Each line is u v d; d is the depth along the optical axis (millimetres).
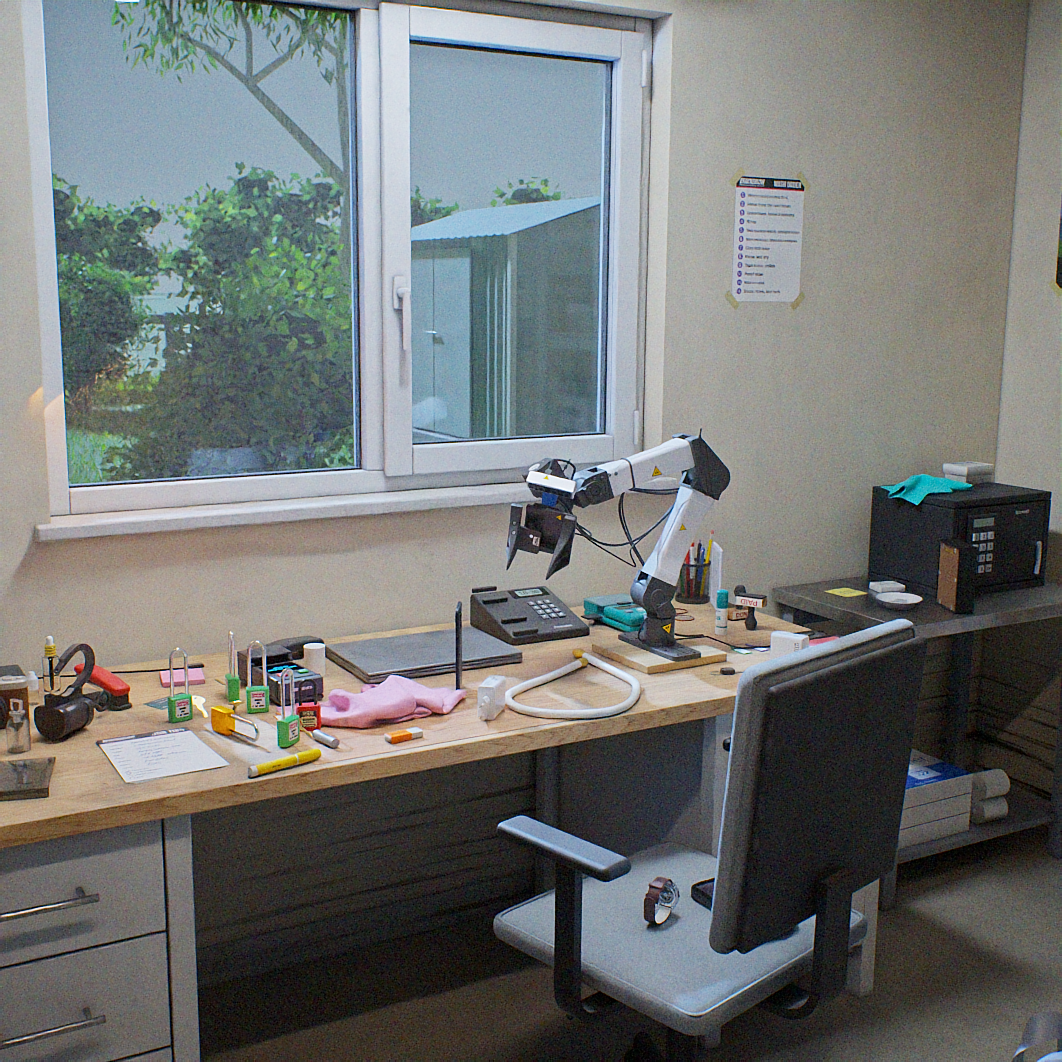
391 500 2799
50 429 2538
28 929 1886
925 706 3740
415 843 2996
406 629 2861
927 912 3150
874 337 3424
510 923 2142
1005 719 3765
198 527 2603
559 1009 2715
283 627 2756
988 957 2939
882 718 1952
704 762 2490
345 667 2552
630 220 3070
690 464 2579
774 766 1767
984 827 3356
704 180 3089
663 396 3131
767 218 3194
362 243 2792
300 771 2017
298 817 2843
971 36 3420
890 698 1956
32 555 2487
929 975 2860
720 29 3043
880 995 2777
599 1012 2003
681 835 2643
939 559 3194
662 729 2672
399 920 2994
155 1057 2013
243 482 2742
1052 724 3624
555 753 3047
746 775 1779
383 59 2720
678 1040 2175
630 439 3169
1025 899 3221
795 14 3139
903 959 2928
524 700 2369
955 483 3374
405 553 2866
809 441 3374
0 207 2364
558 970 1971
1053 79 3454
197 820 2732
